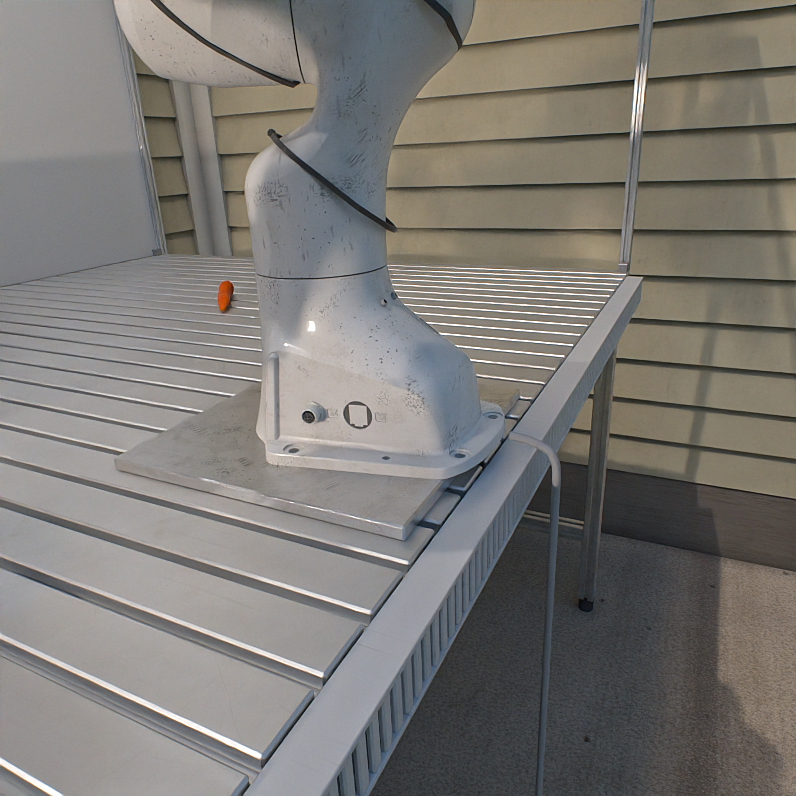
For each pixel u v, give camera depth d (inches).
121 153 63.78
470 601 16.45
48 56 55.81
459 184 64.59
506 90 59.49
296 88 68.91
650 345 62.11
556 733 47.52
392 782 44.42
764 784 43.05
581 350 30.84
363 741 11.30
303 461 19.23
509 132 60.75
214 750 11.16
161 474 19.67
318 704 11.66
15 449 22.66
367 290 19.29
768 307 56.52
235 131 74.21
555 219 61.76
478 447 19.23
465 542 16.24
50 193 57.58
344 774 10.80
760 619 57.71
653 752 45.68
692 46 52.28
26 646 13.27
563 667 53.48
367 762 11.58
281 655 12.69
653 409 64.38
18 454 22.25
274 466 19.44
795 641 55.02
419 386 18.42
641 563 66.14
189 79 18.07
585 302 39.59
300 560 15.64
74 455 21.96
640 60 43.14
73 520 17.98
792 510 61.74
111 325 39.62
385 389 18.58
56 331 38.82
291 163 17.49
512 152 61.53
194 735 11.30
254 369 30.02
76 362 32.44
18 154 54.54
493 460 20.42
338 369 18.80
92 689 12.48
